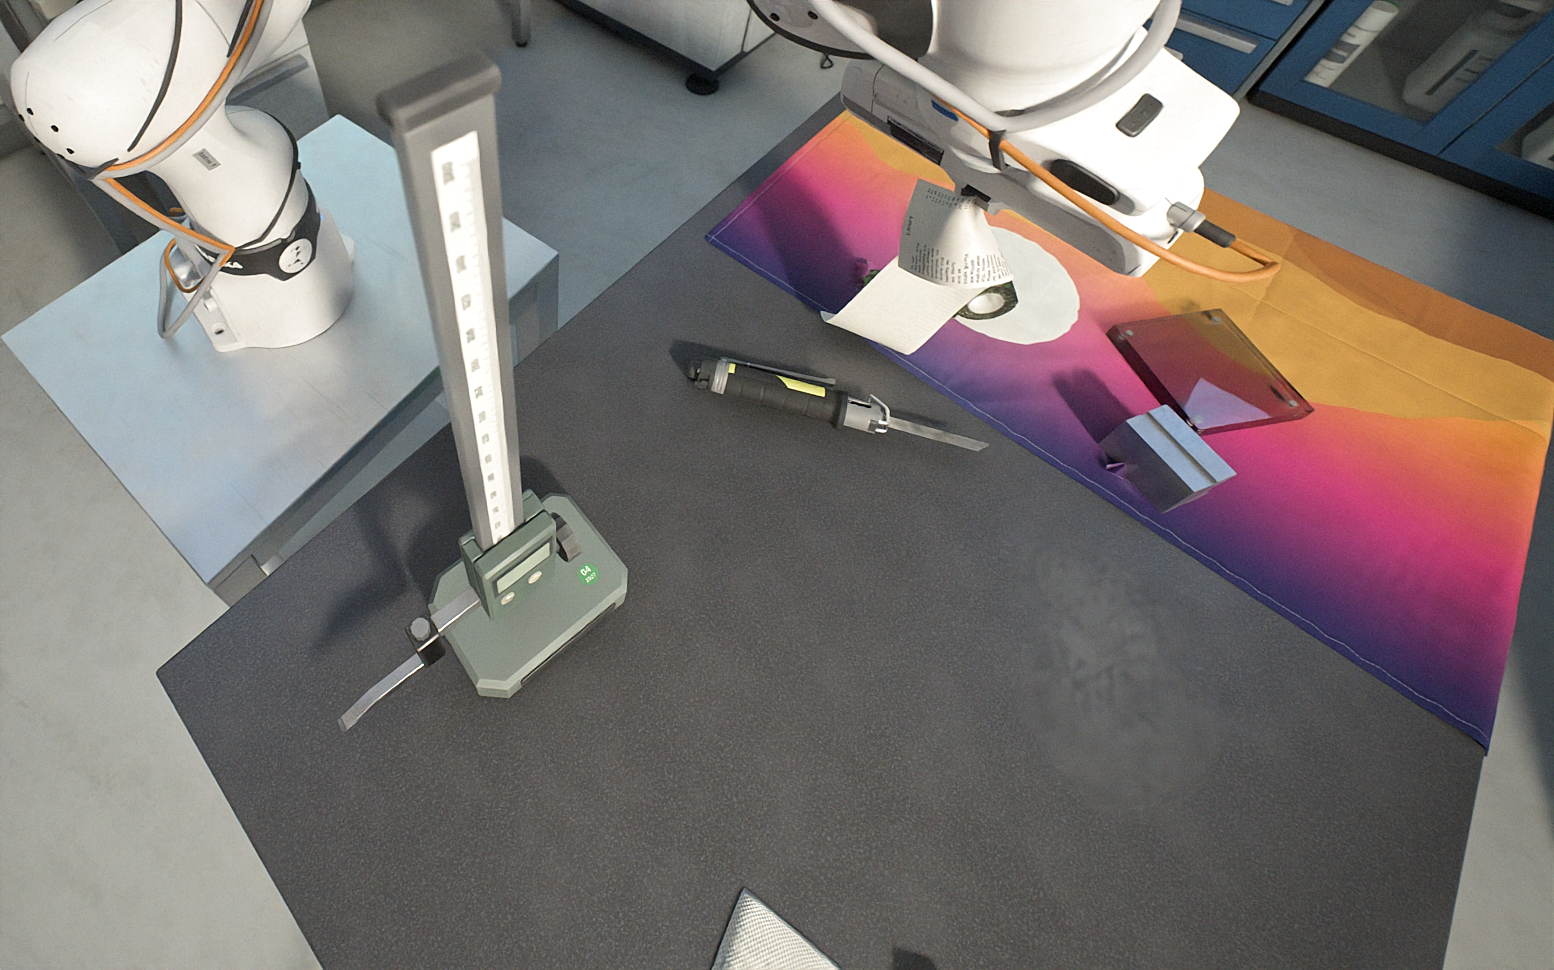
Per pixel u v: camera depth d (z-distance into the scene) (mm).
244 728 503
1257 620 529
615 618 541
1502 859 1107
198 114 560
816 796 471
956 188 525
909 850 453
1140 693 502
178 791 1203
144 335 814
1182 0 2034
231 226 681
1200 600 538
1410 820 456
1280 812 460
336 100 2324
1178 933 427
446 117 198
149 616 1373
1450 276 1785
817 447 621
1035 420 630
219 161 613
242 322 774
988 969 419
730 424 636
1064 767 478
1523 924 1062
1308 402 634
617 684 514
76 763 1231
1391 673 505
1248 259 733
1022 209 459
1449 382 643
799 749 487
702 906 439
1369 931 425
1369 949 420
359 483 1193
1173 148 343
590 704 507
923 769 479
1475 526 564
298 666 526
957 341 682
